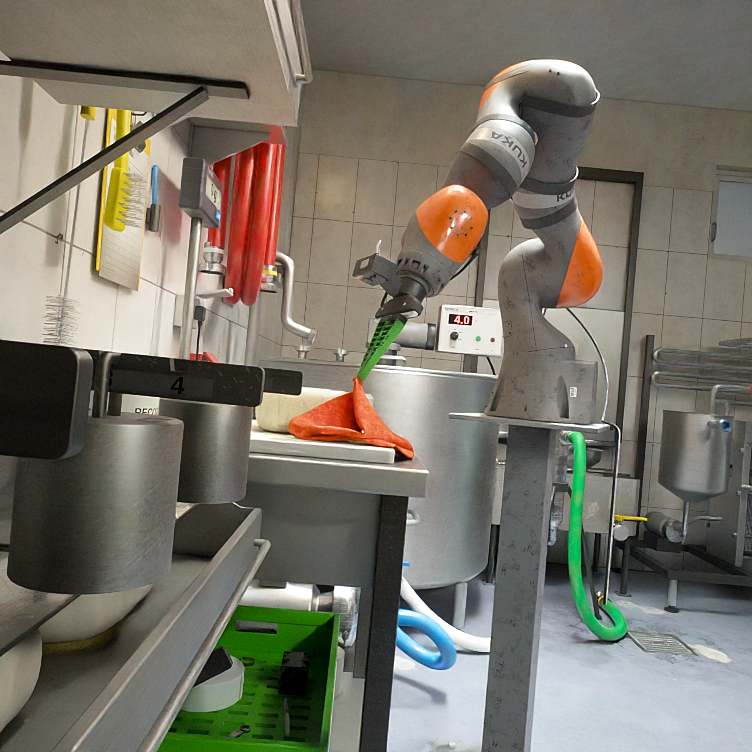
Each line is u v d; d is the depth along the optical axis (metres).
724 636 2.983
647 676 2.459
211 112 0.881
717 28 3.249
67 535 0.358
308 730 1.261
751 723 2.157
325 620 1.594
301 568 0.999
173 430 0.394
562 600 3.303
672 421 3.475
